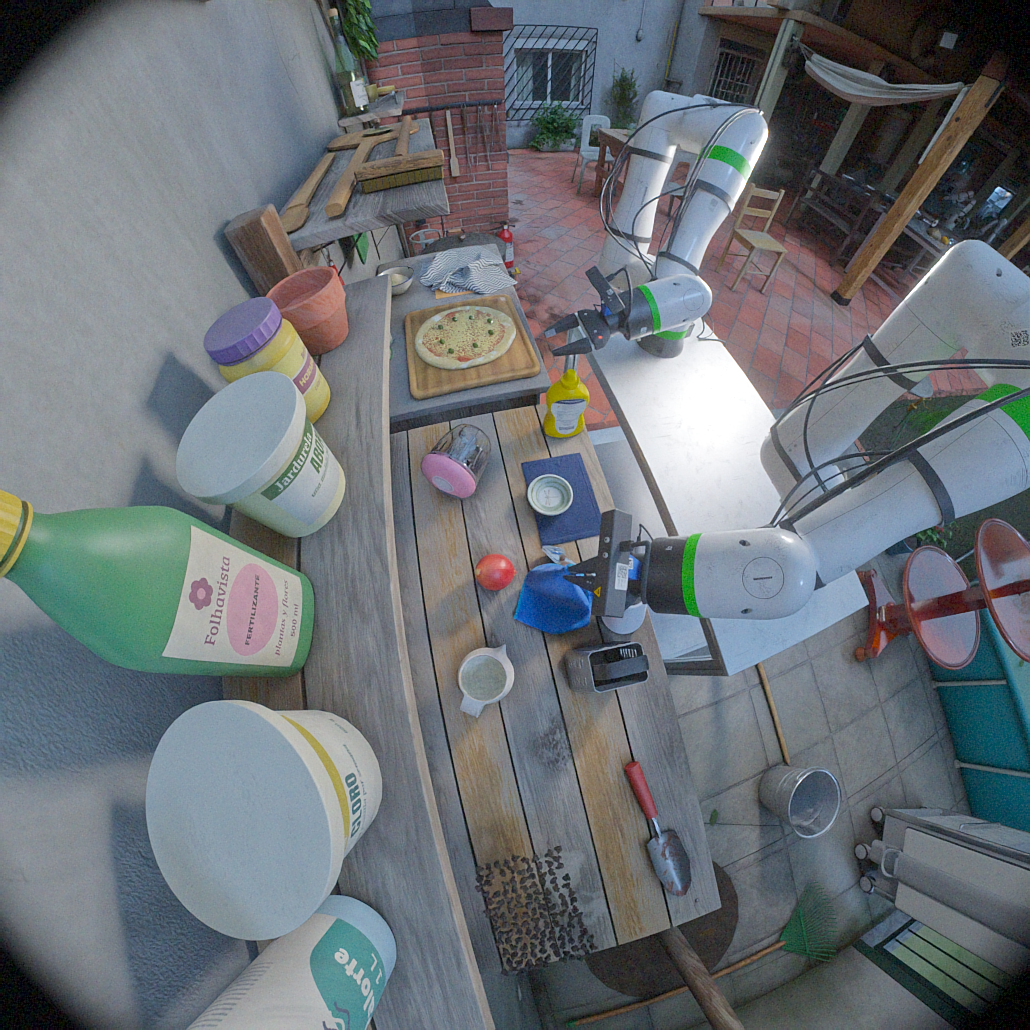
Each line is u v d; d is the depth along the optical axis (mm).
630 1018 763
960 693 1107
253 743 143
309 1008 88
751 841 1066
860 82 1475
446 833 508
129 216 175
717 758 1231
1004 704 884
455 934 173
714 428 860
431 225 2230
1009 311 191
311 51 513
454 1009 145
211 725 145
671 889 446
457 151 1762
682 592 373
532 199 3300
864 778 1118
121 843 115
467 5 997
